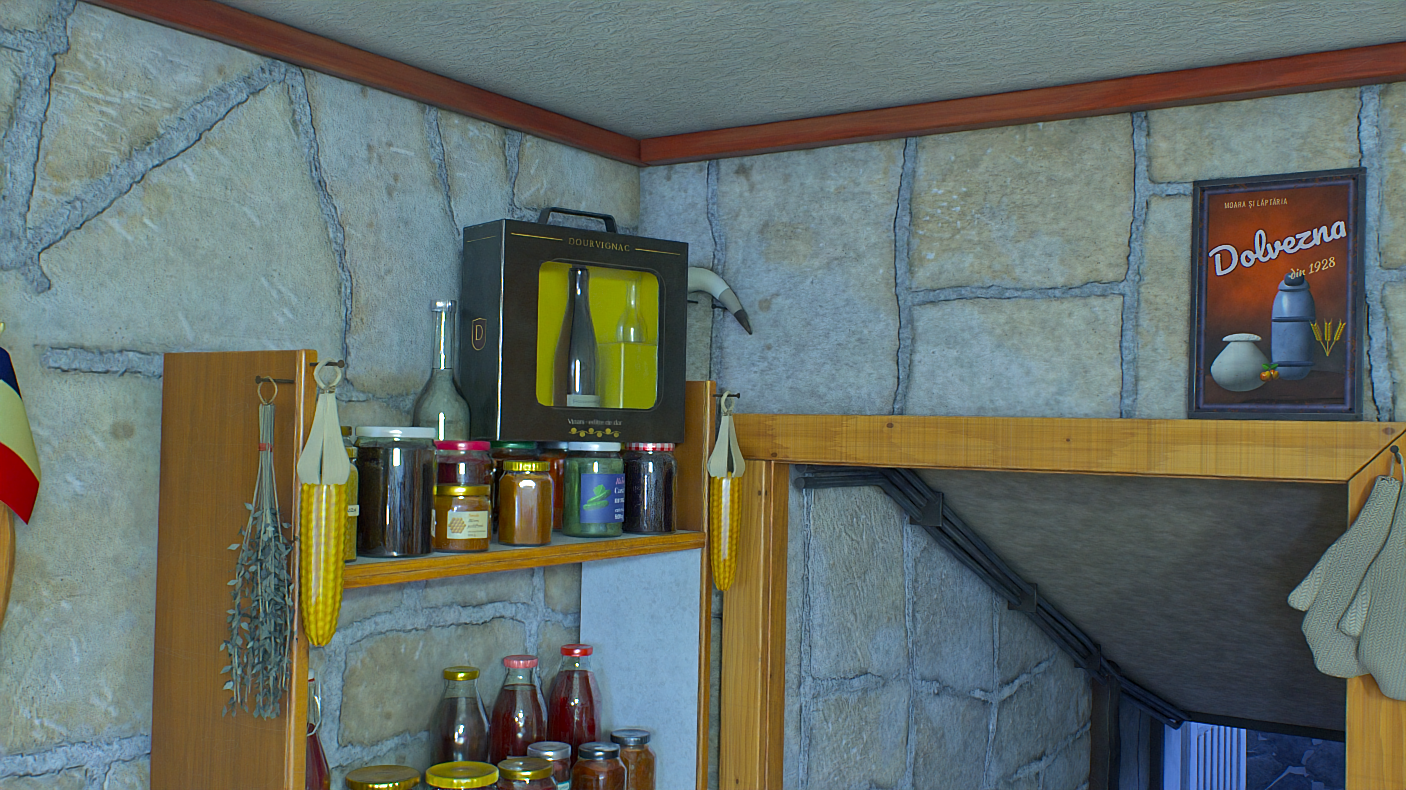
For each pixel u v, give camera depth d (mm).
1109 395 1694
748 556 1958
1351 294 1533
